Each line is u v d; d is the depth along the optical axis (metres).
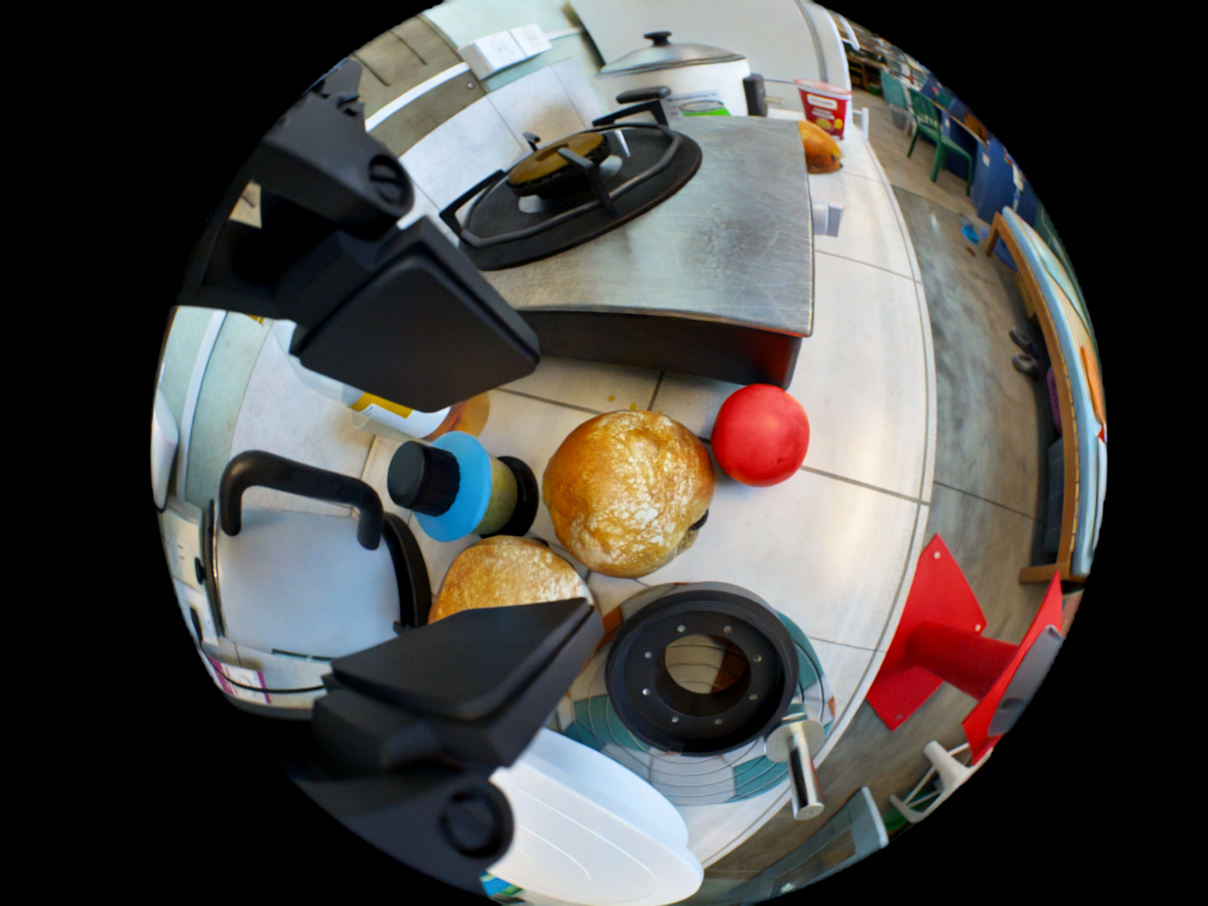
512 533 0.231
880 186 0.227
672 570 0.194
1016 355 0.613
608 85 0.254
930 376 0.170
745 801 0.117
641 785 0.133
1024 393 0.605
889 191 0.222
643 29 0.240
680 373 0.209
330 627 0.145
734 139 0.185
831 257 0.222
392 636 0.198
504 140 0.333
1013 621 0.396
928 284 0.895
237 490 0.091
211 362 0.102
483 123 0.283
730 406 0.165
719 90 0.231
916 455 0.162
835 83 0.230
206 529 0.065
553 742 0.157
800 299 0.127
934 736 0.382
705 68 0.196
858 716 0.587
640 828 0.078
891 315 0.192
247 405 0.162
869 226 0.218
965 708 0.361
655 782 0.141
